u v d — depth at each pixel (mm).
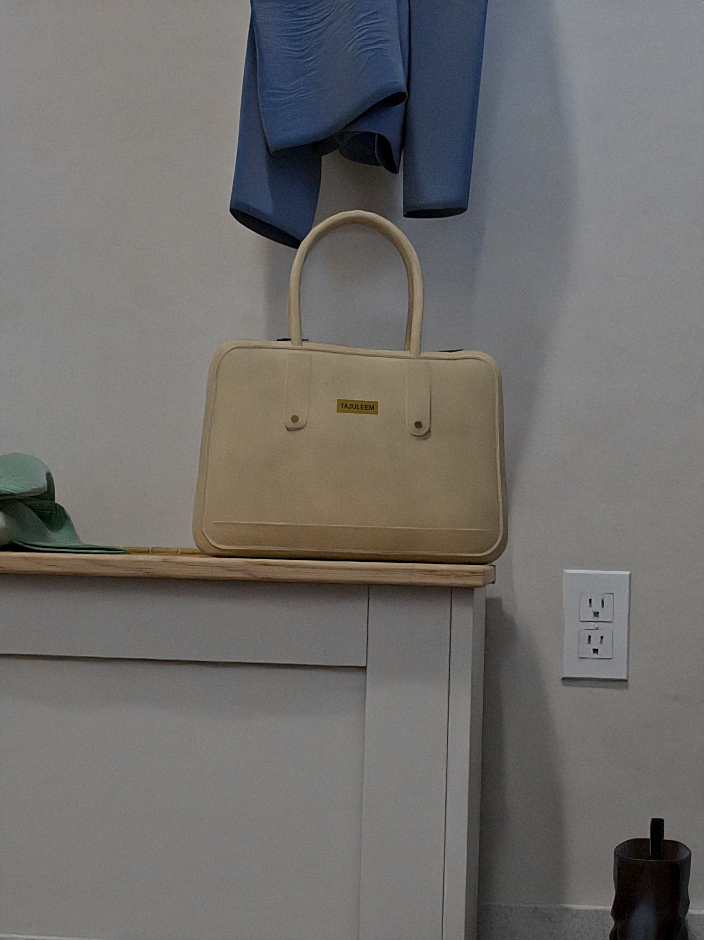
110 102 1979
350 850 1534
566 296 1919
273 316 1949
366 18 1767
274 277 1951
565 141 1928
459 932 1514
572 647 1894
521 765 1898
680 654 1888
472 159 1790
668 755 1883
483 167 1935
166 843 1550
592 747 1891
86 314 1969
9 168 1987
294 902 1537
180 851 1548
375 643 1533
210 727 1552
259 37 1797
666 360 1905
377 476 1703
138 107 1976
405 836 1522
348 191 1948
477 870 1840
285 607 1543
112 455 1958
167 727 1555
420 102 1830
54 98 1986
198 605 1550
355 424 1706
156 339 1960
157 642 1552
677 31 1922
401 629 1532
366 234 1944
